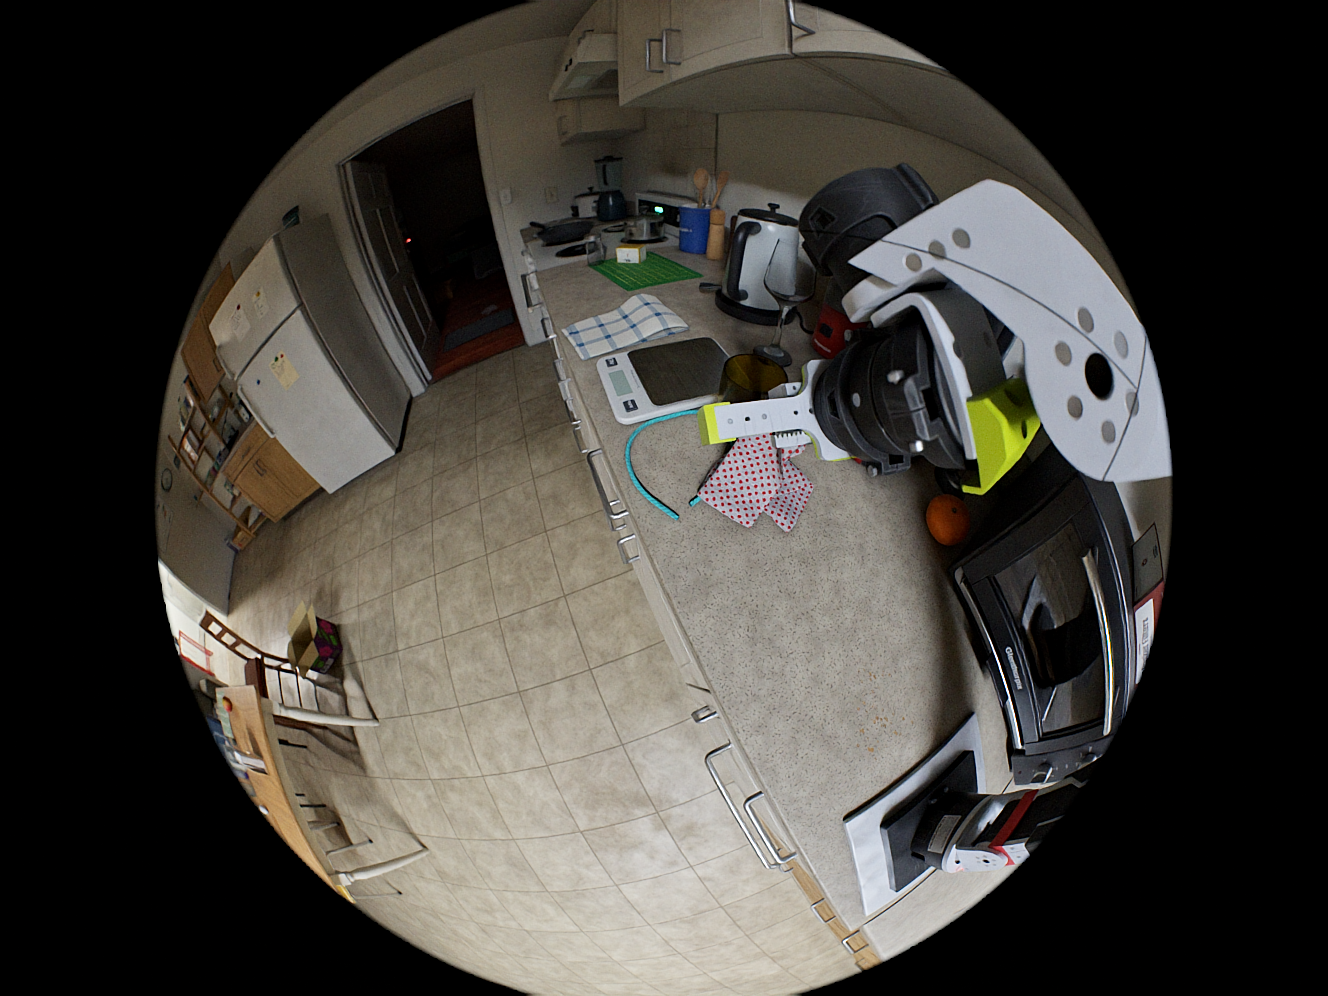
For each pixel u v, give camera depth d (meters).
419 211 3.038
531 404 1.763
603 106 0.599
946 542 0.289
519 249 1.502
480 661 1.025
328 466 1.222
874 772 0.183
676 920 0.410
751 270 0.480
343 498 1.431
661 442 0.391
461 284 3.364
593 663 1.050
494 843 0.588
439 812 0.616
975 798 0.086
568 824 0.697
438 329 2.359
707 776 0.823
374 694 0.860
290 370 0.689
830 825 0.158
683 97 0.323
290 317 0.519
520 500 1.414
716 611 0.285
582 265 0.780
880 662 0.246
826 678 0.244
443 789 0.691
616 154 1.116
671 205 0.881
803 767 0.200
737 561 0.310
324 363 0.831
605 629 1.119
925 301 0.065
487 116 0.605
